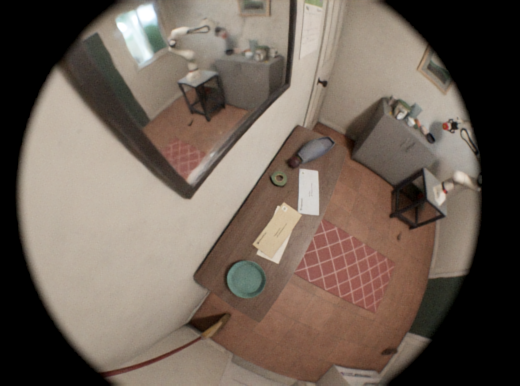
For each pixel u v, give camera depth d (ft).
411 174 3.680
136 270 0.878
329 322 3.392
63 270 0.307
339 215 4.735
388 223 4.380
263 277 1.900
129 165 0.562
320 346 3.056
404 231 4.136
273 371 2.808
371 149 4.419
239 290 1.878
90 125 0.313
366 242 4.258
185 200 1.106
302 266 4.225
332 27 1.631
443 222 3.327
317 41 1.513
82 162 0.341
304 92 2.375
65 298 0.289
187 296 2.368
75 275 0.381
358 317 3.265
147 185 0.717
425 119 2.609
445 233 2.977
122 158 0.512
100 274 0.559
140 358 1.345
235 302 1.826
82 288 0.424
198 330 3.559
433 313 1.634
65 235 0.324
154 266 1.082
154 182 0.755
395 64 2.168
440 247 3.025
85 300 0.439
